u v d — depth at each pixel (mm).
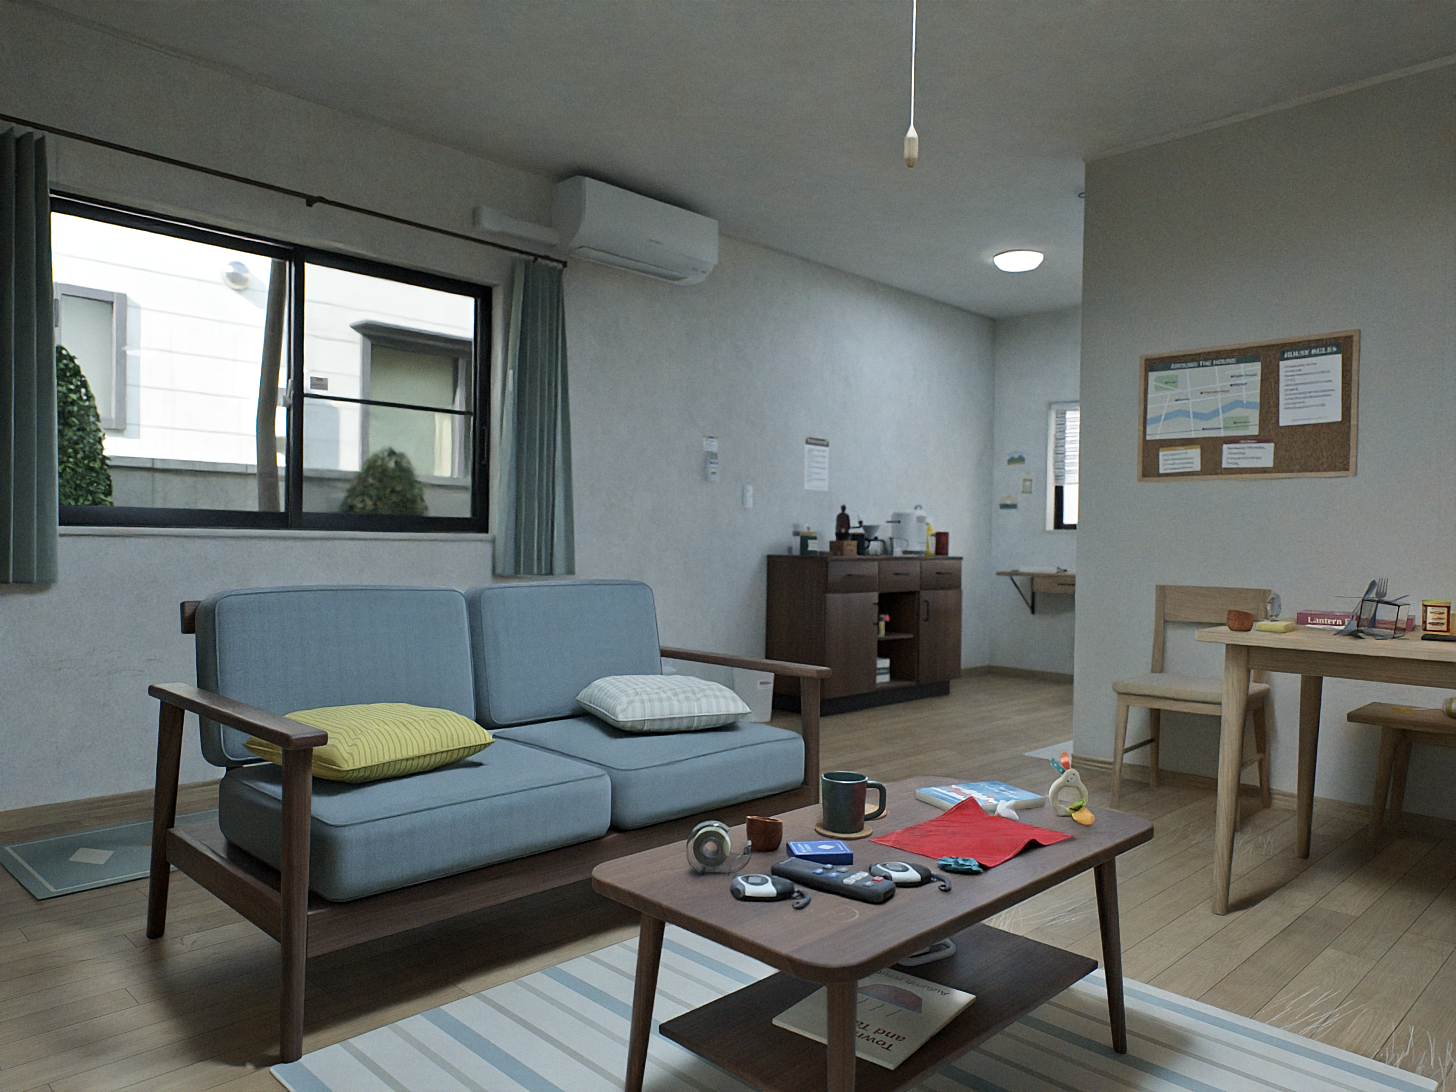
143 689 3331
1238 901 2632
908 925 1321
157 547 3353
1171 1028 1922
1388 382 3389
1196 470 3807
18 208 3021
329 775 1958
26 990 2022
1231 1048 1853
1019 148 4055
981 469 7024
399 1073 1712
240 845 2096
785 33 3170
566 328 4503
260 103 3565
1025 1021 1934
